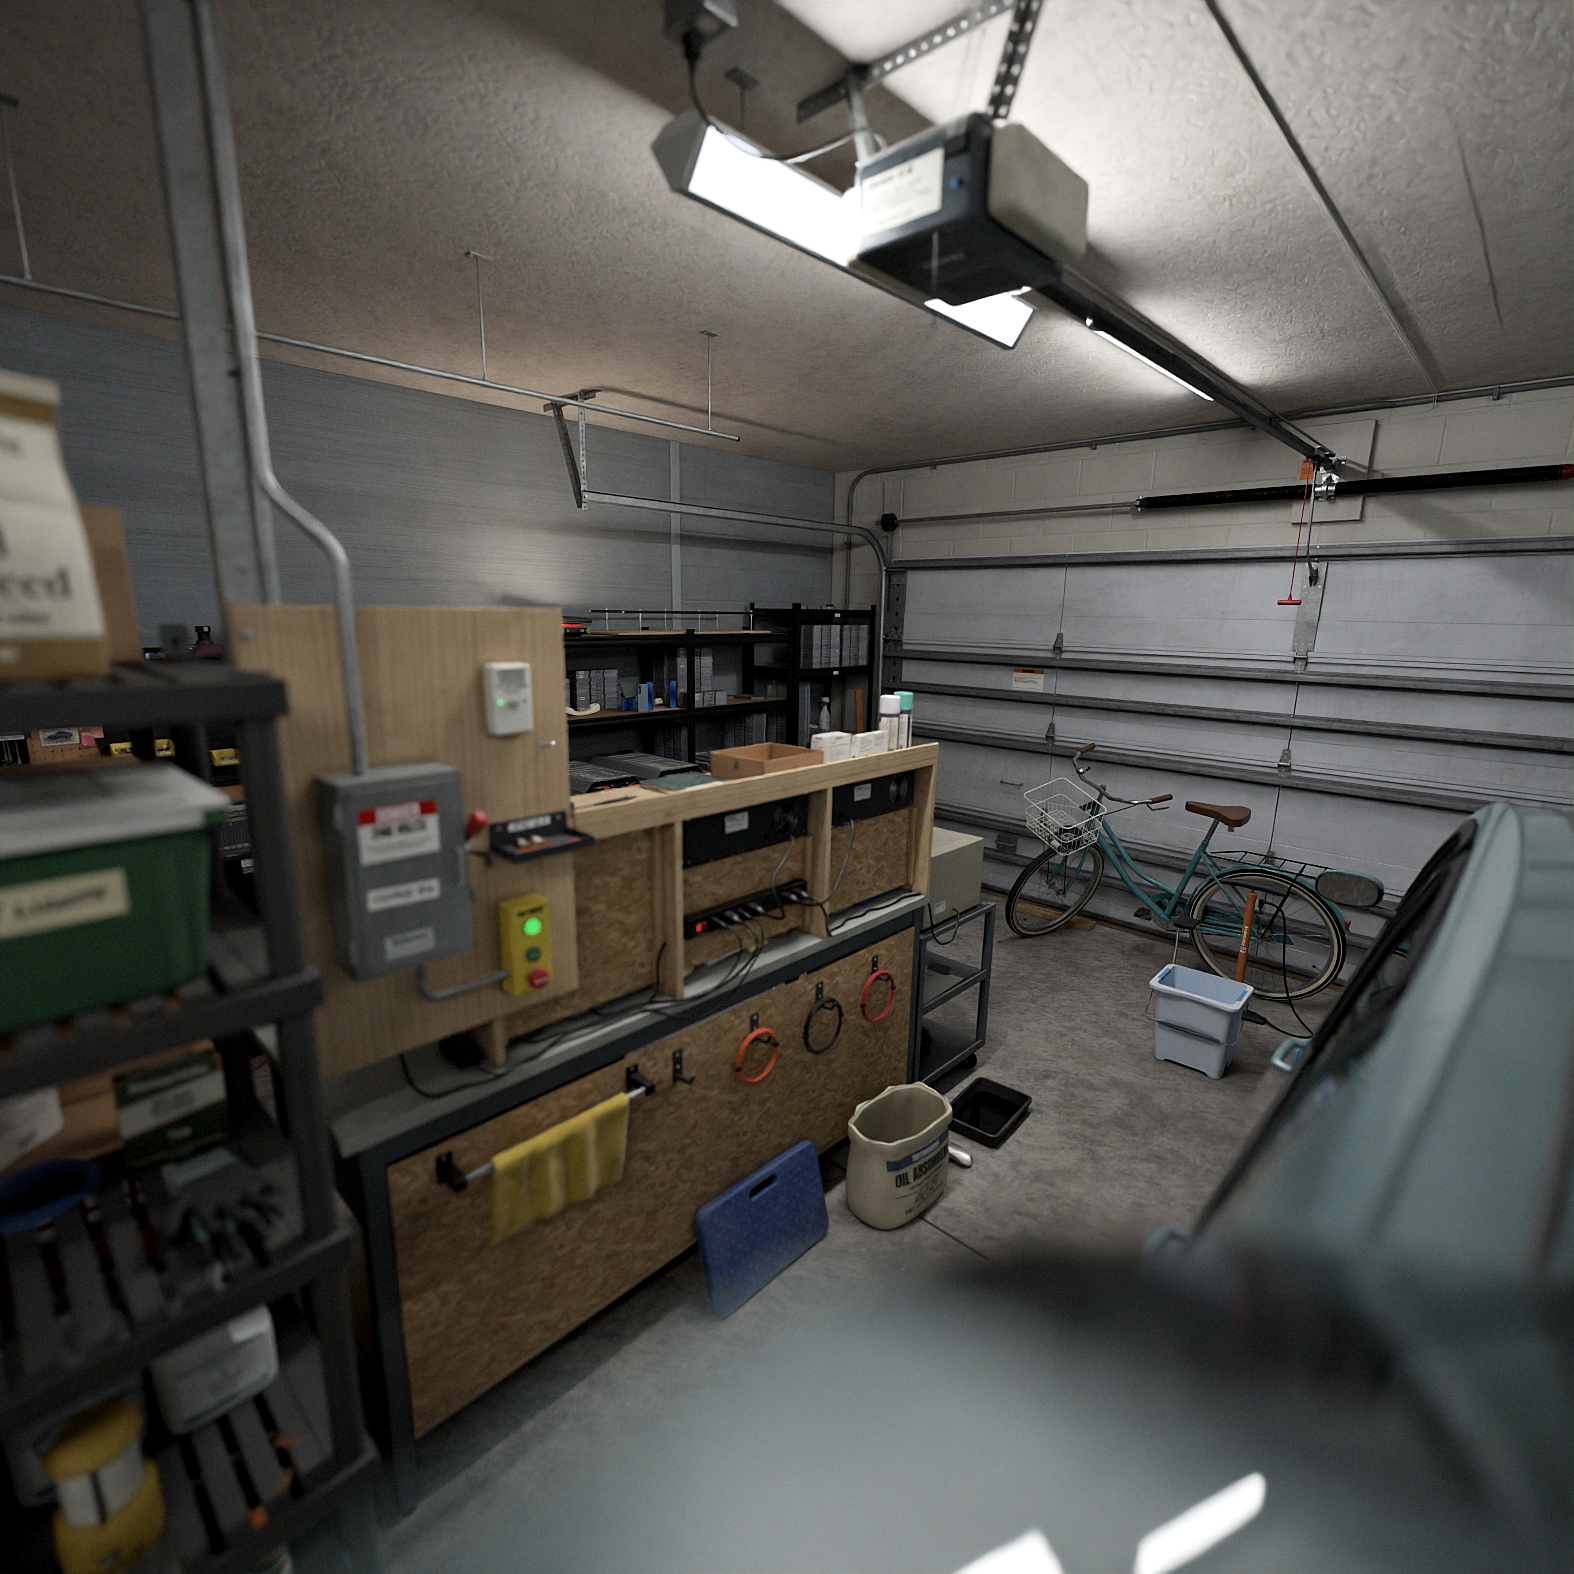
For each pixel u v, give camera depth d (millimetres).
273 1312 1422
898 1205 2384
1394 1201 498
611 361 3236
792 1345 103
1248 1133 2874
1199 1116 2967
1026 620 4889
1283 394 3560
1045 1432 88
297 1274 1061
